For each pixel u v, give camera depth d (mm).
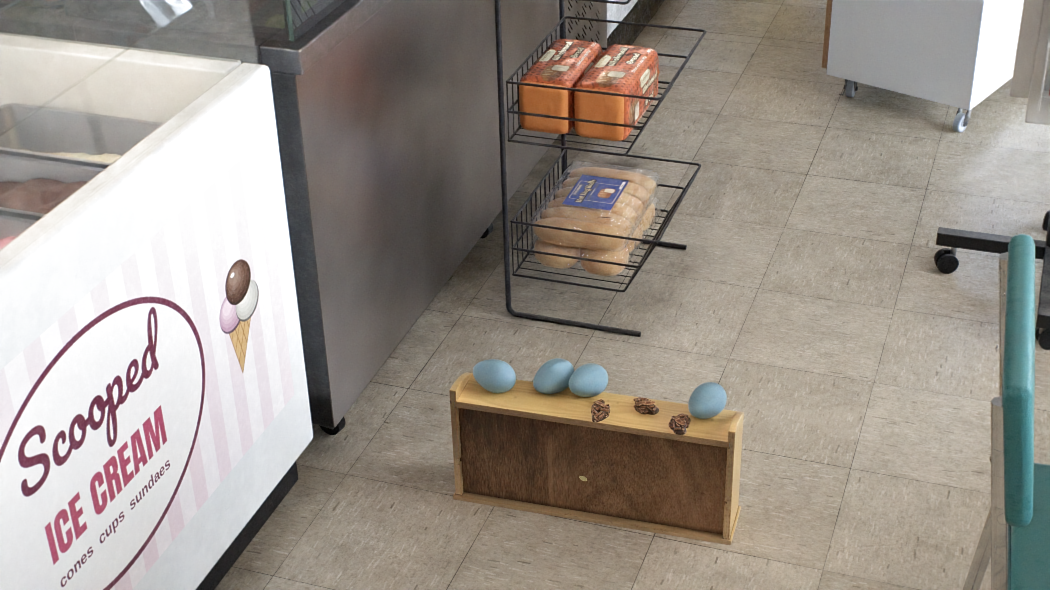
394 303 3107
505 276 3318
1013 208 3740
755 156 4023
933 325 3293
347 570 2661
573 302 3411
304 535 2744
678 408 2675
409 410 3069
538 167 3999
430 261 3263
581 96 3095
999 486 1708
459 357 3231
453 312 3388
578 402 2698
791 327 3300
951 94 4059
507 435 2728
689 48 4677
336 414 2913
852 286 3441
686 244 3626
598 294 3439
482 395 2724
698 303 3395
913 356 3192
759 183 3888
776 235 3653
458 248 3419
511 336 3297
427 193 3199
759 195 3832
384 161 2950
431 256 3265
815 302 3386
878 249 3582
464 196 3403
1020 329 1737
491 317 3366
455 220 3372
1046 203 3758
